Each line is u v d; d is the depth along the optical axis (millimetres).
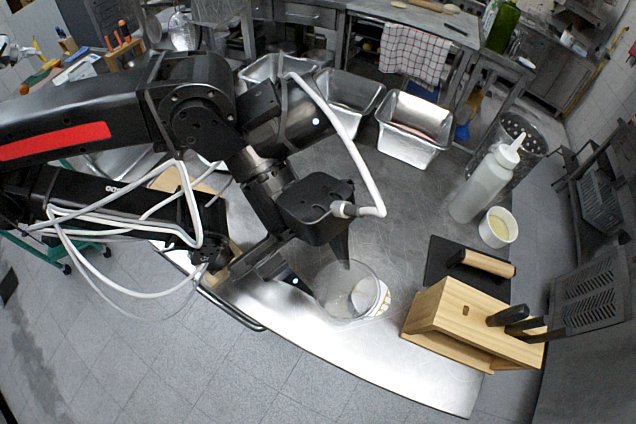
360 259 444
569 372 676
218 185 522
